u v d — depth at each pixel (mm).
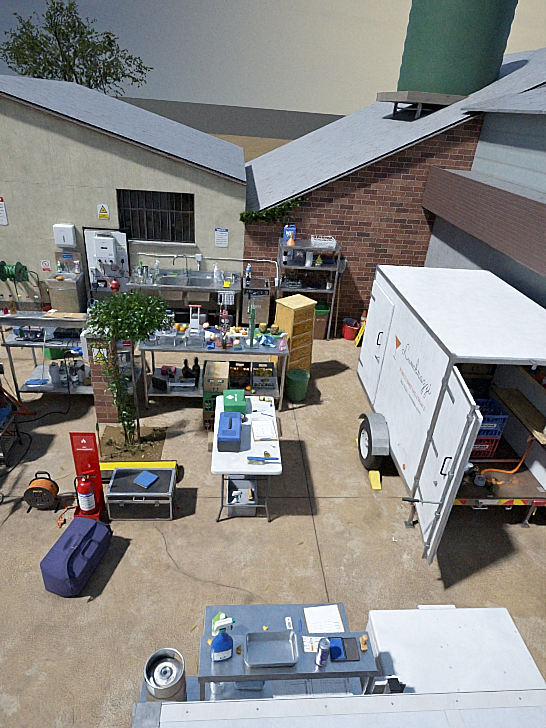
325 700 1597
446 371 3741
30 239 7533
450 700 1626
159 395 5937
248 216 7511
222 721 1524
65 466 5028
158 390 5994
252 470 4108
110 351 5272
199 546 4261
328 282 7852
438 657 2696
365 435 5403
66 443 5353
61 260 7659
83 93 10135
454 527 4684
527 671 2664
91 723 3013
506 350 3789
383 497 4976
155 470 4590
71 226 7372
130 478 4470
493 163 6834
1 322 5315
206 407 5388
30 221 7399
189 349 5640
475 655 2721
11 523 4329
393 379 4953
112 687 3203
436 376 3926
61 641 3443
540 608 3969
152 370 6458
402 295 4758
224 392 4943
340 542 4418
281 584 3986
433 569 4231
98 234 7430
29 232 7479
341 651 2332
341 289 8322
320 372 7220
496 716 1596
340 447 5657
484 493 4477
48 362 6881
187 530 4408
